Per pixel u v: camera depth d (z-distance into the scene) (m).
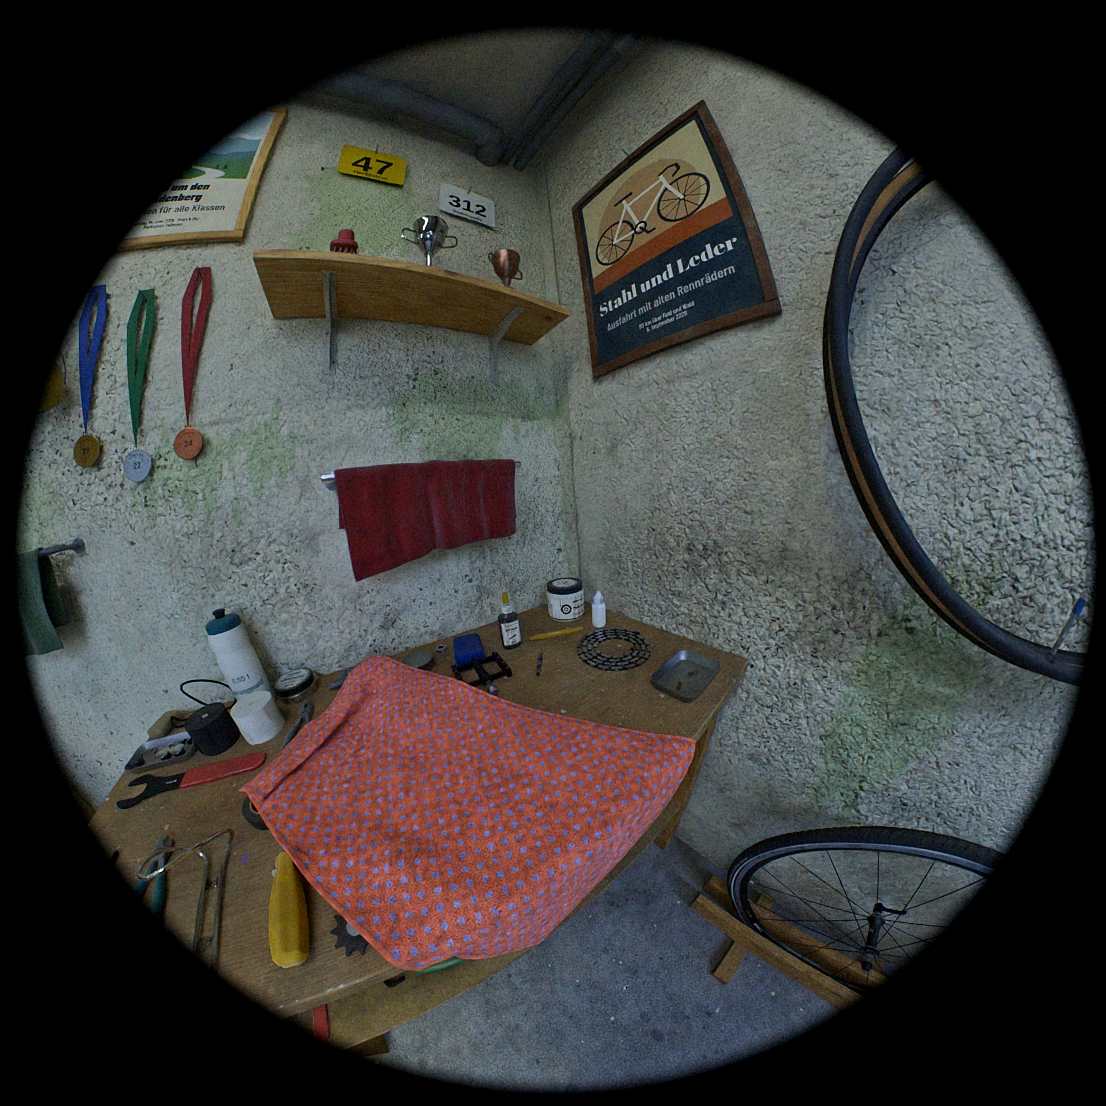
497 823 0.213
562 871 0.167
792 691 0.382
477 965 0.215
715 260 0.297
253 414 0.323
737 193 0.206
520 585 0.759
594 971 0.299
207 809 0.137
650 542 0.590
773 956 0.204
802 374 0.281
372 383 0.450
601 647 0.553
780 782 0.395
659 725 0.335
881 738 0.248
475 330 0.539
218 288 0.201
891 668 0.245
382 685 0.427
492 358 0.591
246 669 0.314
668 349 0.440
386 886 0.131
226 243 0.170
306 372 0.365
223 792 0.167
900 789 0.205
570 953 0.350
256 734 0.259
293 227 0.237
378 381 0.456
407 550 0.494
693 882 0.495
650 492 0.563
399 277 0.316
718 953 0.282
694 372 0.419
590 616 0.702
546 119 0.287
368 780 0.245
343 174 0.234
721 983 0.208
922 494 0.196
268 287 0.221
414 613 0.587
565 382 0.677
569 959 0.334
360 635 0.514
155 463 0.217
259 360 0.302
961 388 0.122
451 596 0.637
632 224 0.368
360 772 0.253
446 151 0.328
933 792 0.159
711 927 0.354
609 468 0.635
